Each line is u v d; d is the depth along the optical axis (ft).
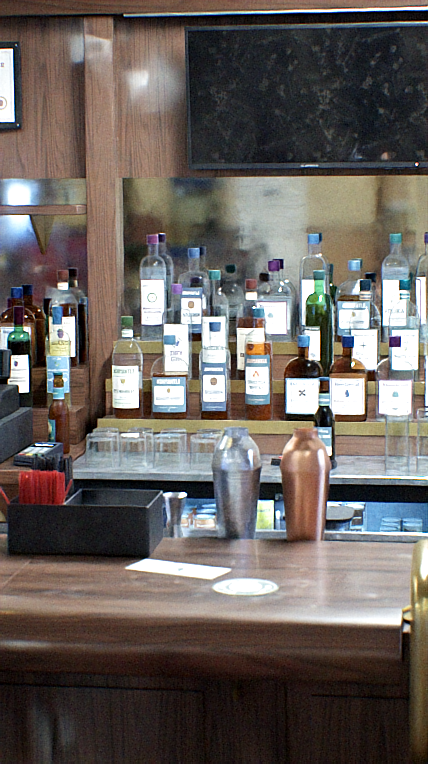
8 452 14.643
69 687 8.425
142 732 8.398
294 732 8.304
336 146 15.304
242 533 9.105
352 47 15.048
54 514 8.669
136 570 8.333
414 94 15.080
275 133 15.352
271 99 15.275
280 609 7.290
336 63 15.105
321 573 8.239
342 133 15.265
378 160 15.284
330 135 15.285
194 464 14.346
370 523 15.817
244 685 8.270
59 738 8.466
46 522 8.681
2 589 7.959
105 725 8.422
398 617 7.155
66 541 8.678
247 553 8.699
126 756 8.426
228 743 8.329
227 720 8.346
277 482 13.815
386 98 15.125
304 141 15.334
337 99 15.190
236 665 7.120
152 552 8.740
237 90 15.297
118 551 8.644
